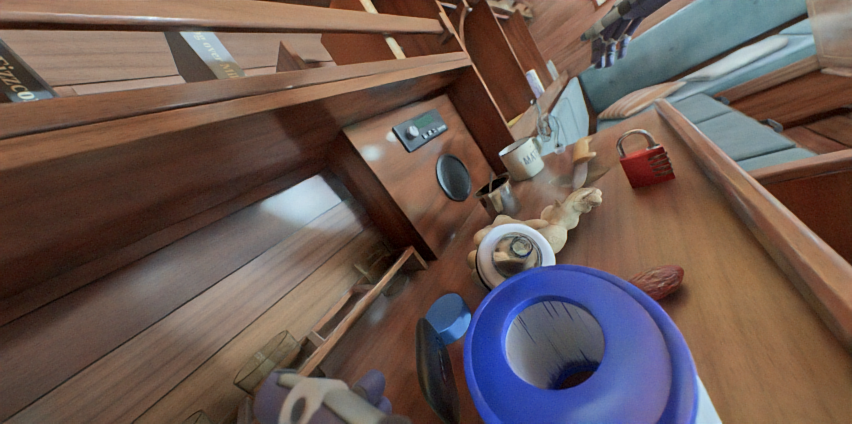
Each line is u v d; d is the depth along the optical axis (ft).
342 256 1.495
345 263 1.495
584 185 1.180
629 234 0.750
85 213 0.616
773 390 0.347
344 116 1.160
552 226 0.872
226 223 1.157
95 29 0.562
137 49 1.123
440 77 1.649
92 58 1.016
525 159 1.688
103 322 0.846
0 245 0.534
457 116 2.170
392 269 1.288
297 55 1.169
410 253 1.403
